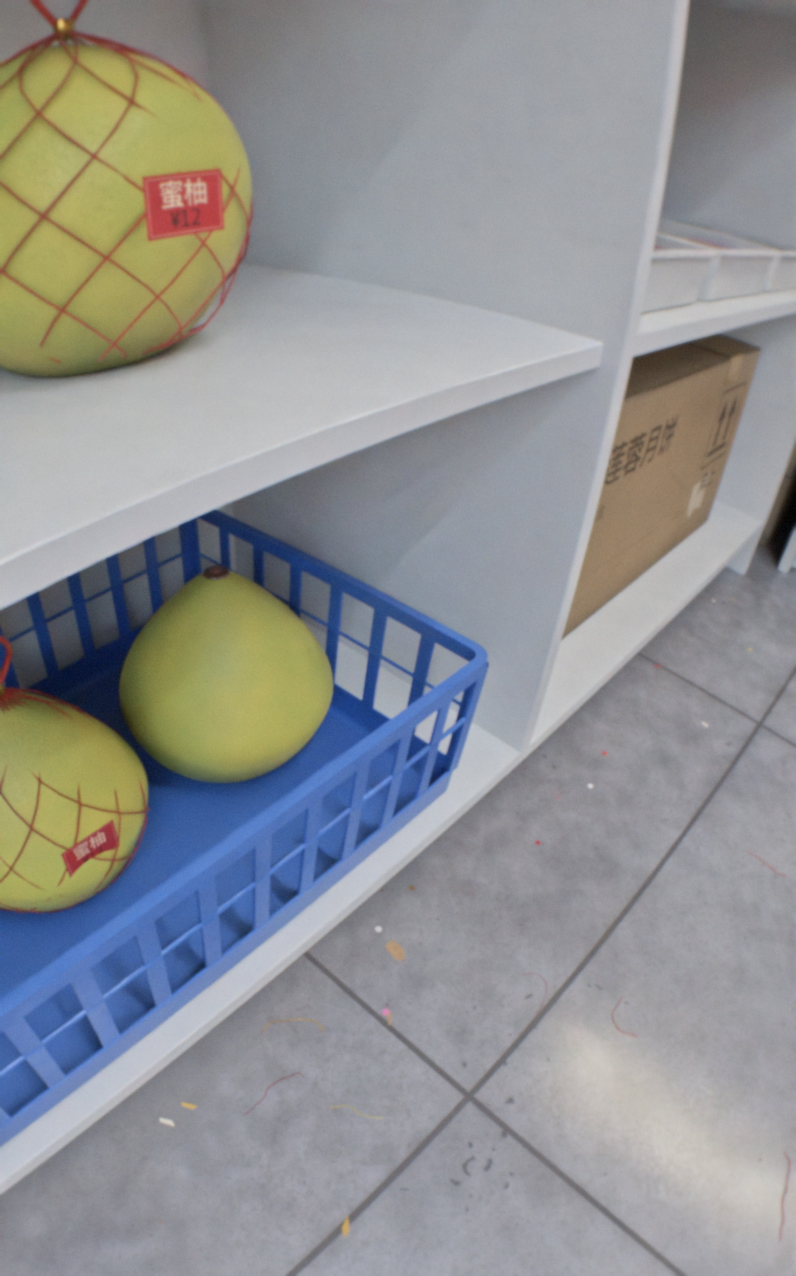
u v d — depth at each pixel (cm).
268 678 52.3
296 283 47.8
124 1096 45.7
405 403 29.7
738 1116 49.5
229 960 48.7
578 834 68.9
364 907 64.6
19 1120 41.3
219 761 54.0
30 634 66.6
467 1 29.0
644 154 29.1
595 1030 55.6
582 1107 51.5
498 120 33.3
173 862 56.3
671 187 74.6
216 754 53.6
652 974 58.5
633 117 28.0
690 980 57.8
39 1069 39.5
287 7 36.1
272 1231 47.0
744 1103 50.2
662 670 85.1
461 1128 51.3
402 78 35.2
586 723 79.1
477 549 54.7
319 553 68.8
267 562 75.6
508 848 68.2
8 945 51.8
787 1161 46.6
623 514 67.2
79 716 48.6
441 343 36.1
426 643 54.0
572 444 43.6
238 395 30.4
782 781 72.4
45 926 52.8
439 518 55.8
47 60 22.7
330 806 59.4
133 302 29.0
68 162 23.2
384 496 58.7
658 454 65.7
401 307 42.2
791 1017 54.5
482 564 55.1
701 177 70.8
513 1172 48.7
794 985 56.5
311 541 68.7
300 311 41.4
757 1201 45.0
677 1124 49.8
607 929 61.8
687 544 87.8
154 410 29.5
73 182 23.6
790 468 95.6
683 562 84.7
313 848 47.6
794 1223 43.3
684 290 46.4
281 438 26.7
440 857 67.8
